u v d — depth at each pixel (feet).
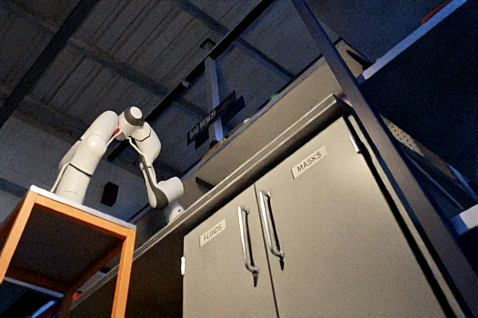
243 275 3.046
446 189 3.431
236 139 6.832
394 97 3.332
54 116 14.145
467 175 3.907
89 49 12.842
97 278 8.575
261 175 3.627
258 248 3.081
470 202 3.673
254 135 6.796
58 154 13.862
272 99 6.790
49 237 3.773
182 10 12.315
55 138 14.286
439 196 3.116
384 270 2.229
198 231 3.826
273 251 2.823
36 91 13.794
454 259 1.899
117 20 12.420
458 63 3.165
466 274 1.827
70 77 13.527
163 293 4.685
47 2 12.006
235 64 13.626
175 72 13.713
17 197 11.760
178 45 12.995
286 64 13.704
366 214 2.514
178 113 14.569
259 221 3.242
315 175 3.042
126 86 13.819
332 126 3.196
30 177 12.512
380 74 3.196
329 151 3.068
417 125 3.516
